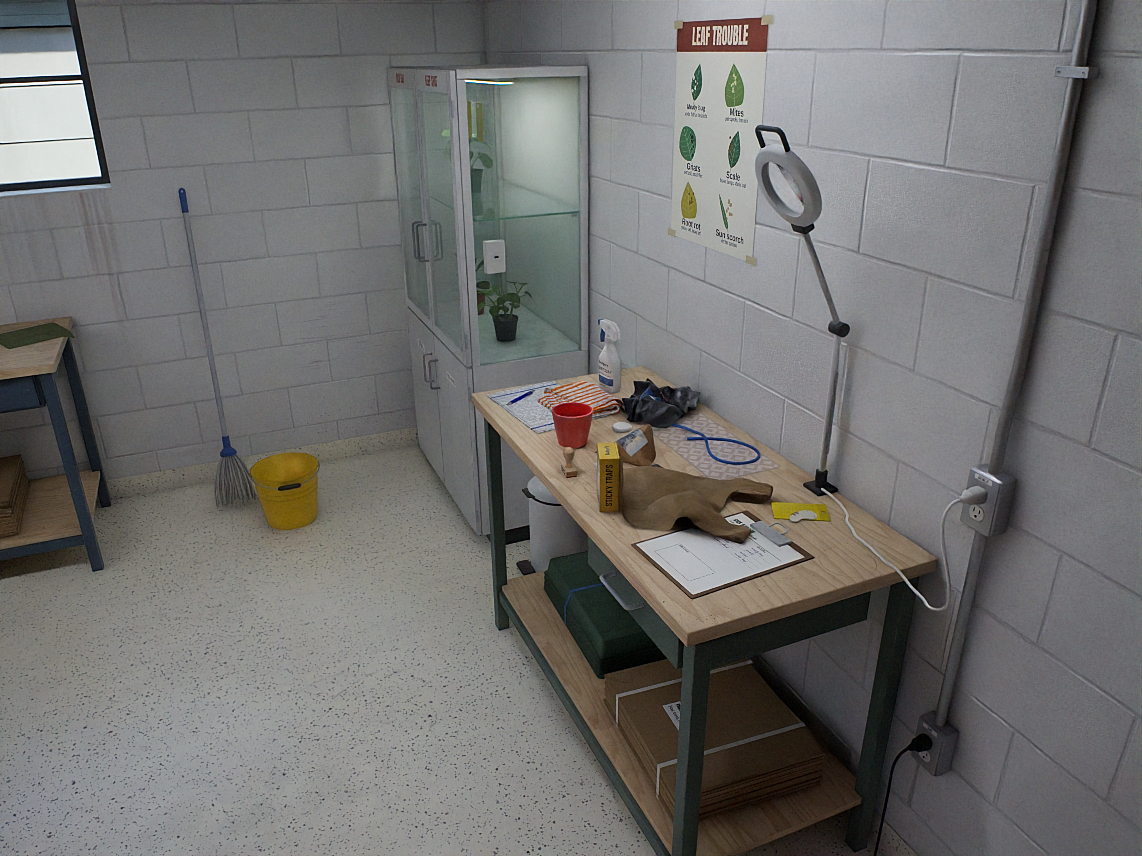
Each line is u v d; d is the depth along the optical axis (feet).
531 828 7.200
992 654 5.511
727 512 6.412
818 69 6.089
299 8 11.241
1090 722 4.894
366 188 12.444
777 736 6.879
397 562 11.008
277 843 7.063
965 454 5.453
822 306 6.506
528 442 7.589
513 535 11.362
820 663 7.305
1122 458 4.456
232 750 8.028
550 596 9.216
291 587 10.507
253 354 12.669
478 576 10.700
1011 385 4.934
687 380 8.606
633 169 8.892
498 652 9.342
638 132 8.660
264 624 9.825
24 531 10.617
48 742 8.105
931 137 5.265
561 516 10.108
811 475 6.990
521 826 7.219
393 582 10.594
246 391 12.827
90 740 8.135
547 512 10.126
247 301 12.359
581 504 6.549
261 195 11.911
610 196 9.486
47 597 10.322
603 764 7.252
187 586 10.535
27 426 11.776
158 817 7.301
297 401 13.197
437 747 8.062
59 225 11.049
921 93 5.275
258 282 12.324
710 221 7.711
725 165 7.344
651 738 6.881
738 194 7.243
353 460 13.764
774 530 6.094
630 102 8.705
